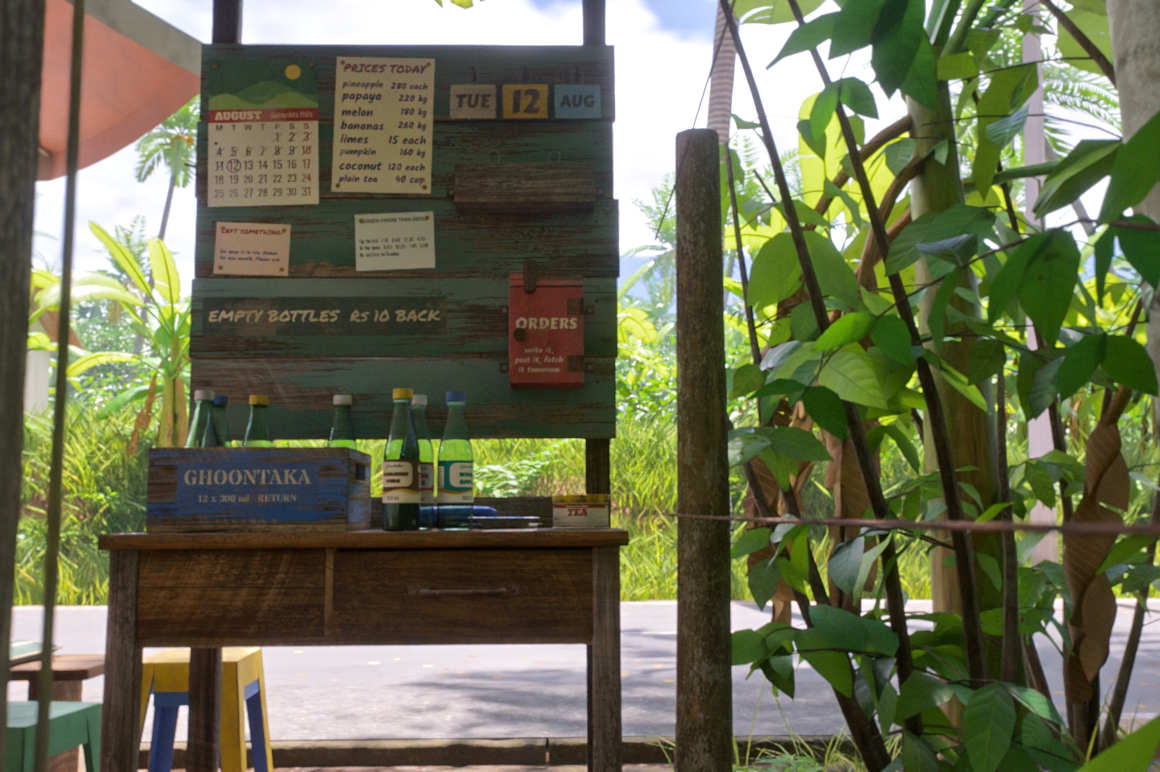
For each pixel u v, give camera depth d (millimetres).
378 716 3948
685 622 1540
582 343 1890
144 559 1587
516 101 2005
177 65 2674
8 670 444
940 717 1988
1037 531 317
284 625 1579
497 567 1590
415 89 2031
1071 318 3067
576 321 1895
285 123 2020
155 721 2745
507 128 2026
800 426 2778
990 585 2274
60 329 441
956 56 1597
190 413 1955
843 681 1789
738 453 1679
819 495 11844
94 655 2862
